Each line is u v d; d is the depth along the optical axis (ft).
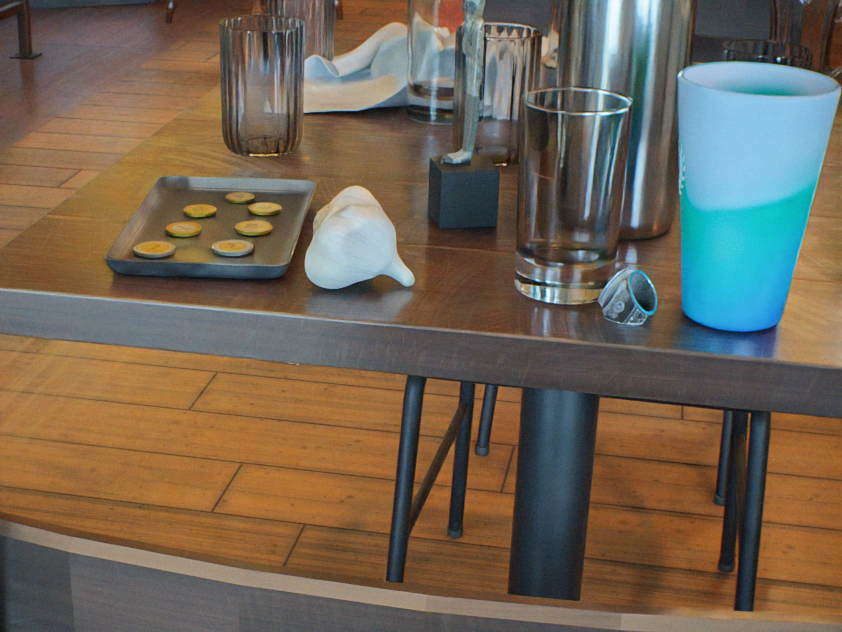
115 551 1.720
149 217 3.346
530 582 4.188
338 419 8.179
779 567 6.783
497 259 3.144
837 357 2.683
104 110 14.428
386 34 4.606
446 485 7.494
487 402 7.700
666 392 2.744
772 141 2.577
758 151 2.589
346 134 4.058
